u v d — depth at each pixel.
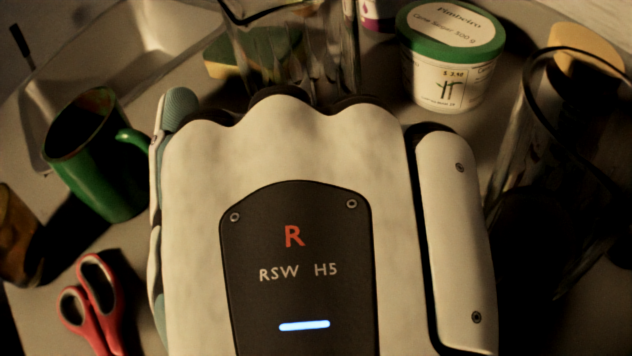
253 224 0.071
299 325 0.059
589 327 0.189
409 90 0.326
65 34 0.945
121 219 0.283
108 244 0.278
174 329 0.061
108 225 0.290
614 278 0.204
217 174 0.080
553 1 0.308
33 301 0.247
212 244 0.069
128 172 0.264
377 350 0.057
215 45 0.374
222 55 0.359
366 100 0.090
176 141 0.086
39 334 0.226
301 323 0.059
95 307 0.232
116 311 0.230
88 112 0.273
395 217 0.071
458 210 0.073
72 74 0.601
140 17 0.659
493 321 0.063
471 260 0.068
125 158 0.257
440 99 0.305
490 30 0.274
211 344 0.058
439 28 0.279
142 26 0.675
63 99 0.608
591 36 0.199
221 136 0.086
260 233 0.069
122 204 0.272
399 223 0.071
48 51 0.917
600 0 0.256
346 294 0.062
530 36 0.340
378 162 0.079
